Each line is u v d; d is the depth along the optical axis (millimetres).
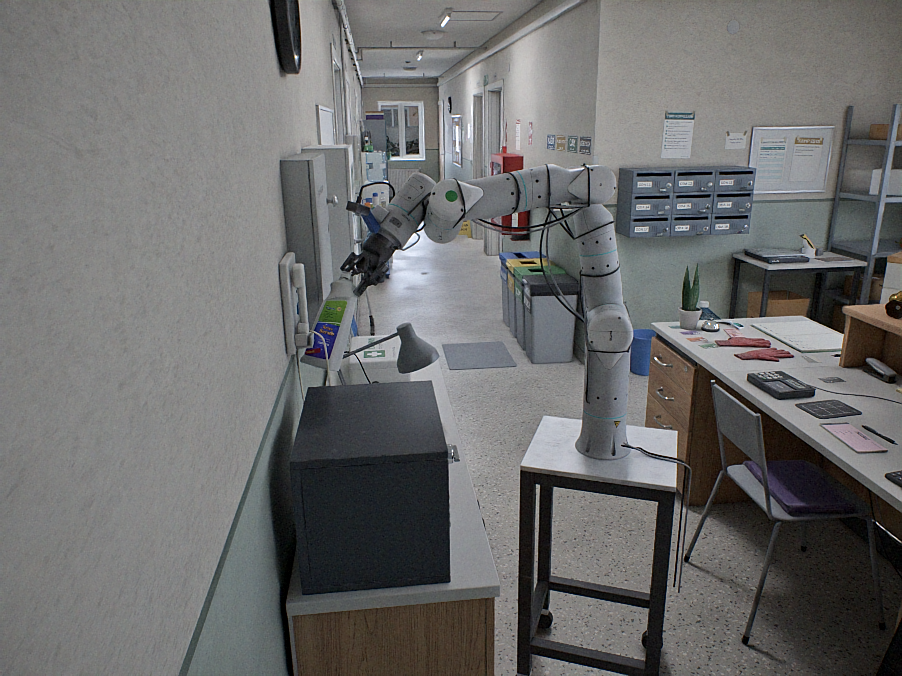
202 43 939
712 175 4424
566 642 2339
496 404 4323
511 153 7307
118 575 567
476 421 4081
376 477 1297
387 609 1375
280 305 1548
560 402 4341
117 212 603
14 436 419
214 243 954
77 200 523
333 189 2187
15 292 428
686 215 4482
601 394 1870
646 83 4466
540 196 1700
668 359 3212
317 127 2785
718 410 2452
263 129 1426
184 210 813
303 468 1274
